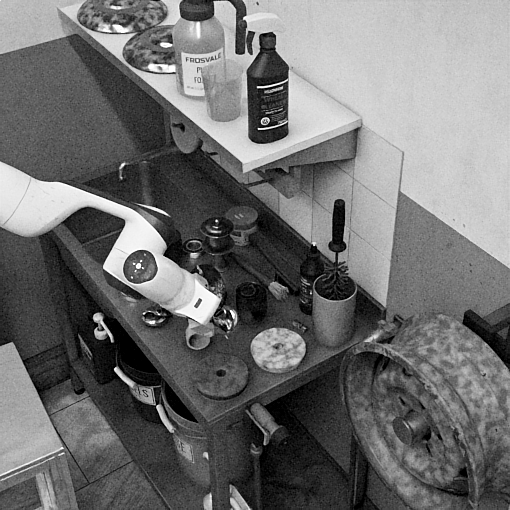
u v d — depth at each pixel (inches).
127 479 114.28
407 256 77.90
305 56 79.77
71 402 124.46
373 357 70.51
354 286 82.26
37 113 101.93
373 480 100.55
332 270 80.72
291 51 81.43
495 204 65.75
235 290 89.37
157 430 111.82
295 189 76.87
